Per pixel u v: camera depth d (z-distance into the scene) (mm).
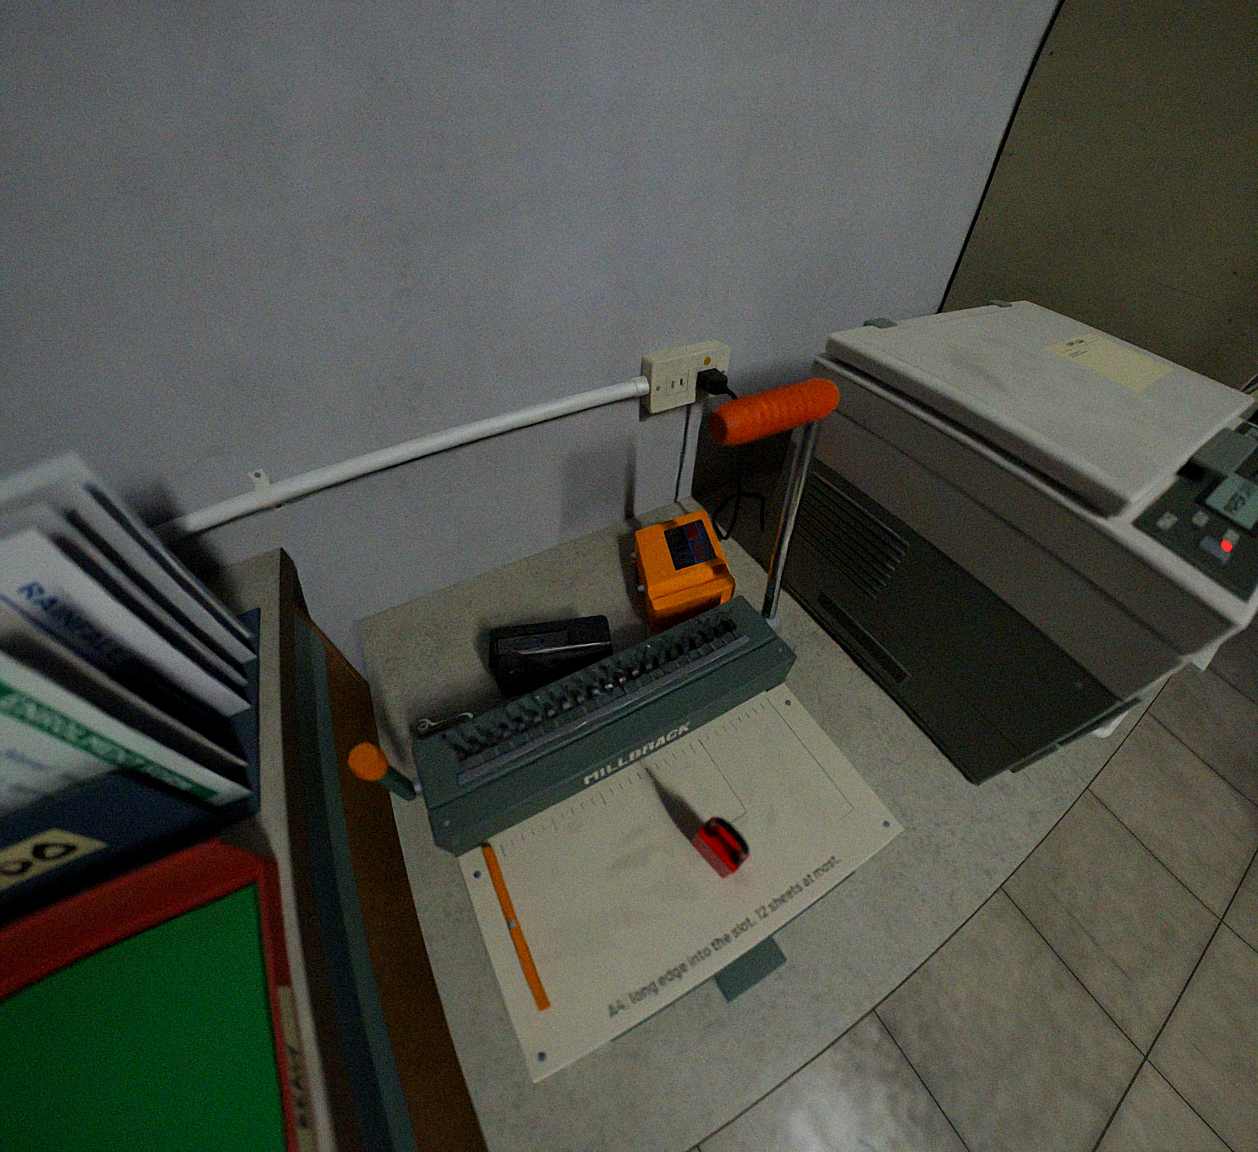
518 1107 285
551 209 387
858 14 360
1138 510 274
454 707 516
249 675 361
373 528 524
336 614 580
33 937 195
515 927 330
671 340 545
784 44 359
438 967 349
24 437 288
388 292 372
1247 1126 585
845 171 484
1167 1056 631
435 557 599
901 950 349
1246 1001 671
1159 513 268
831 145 453
